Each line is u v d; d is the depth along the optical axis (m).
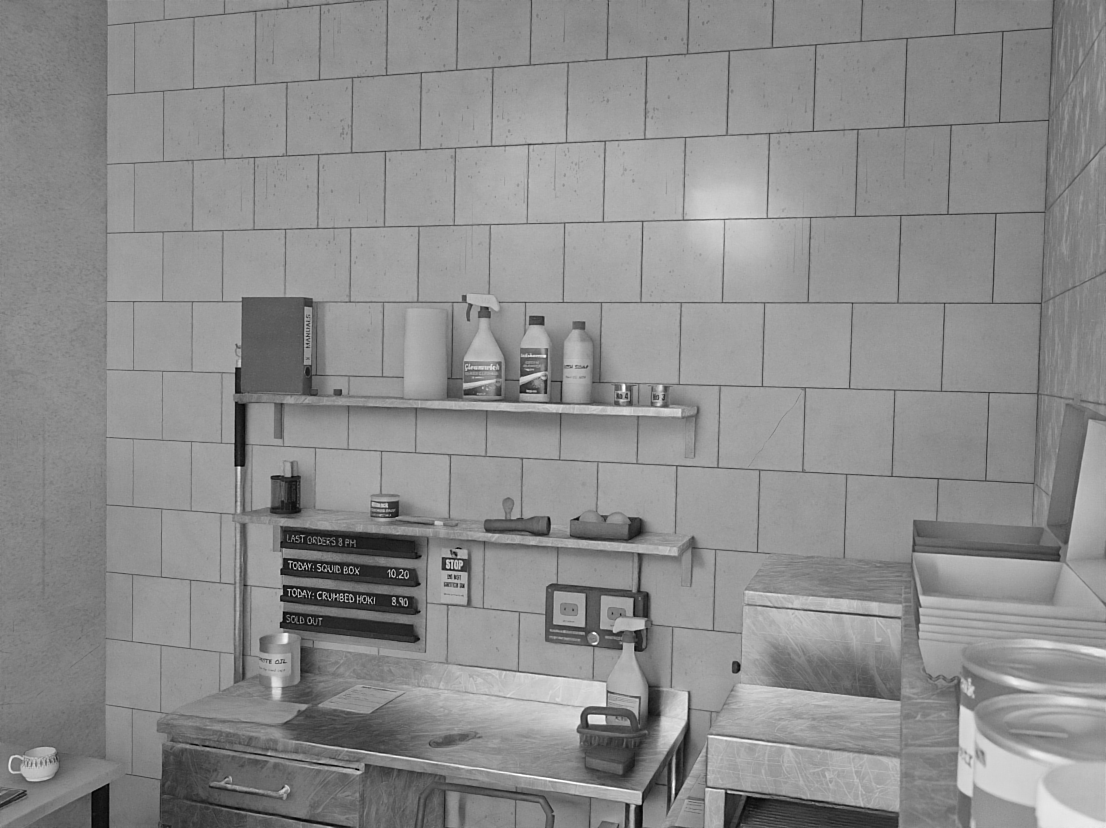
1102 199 1.683
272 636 2.942
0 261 2.808
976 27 2.417
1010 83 2.399
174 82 3.083
